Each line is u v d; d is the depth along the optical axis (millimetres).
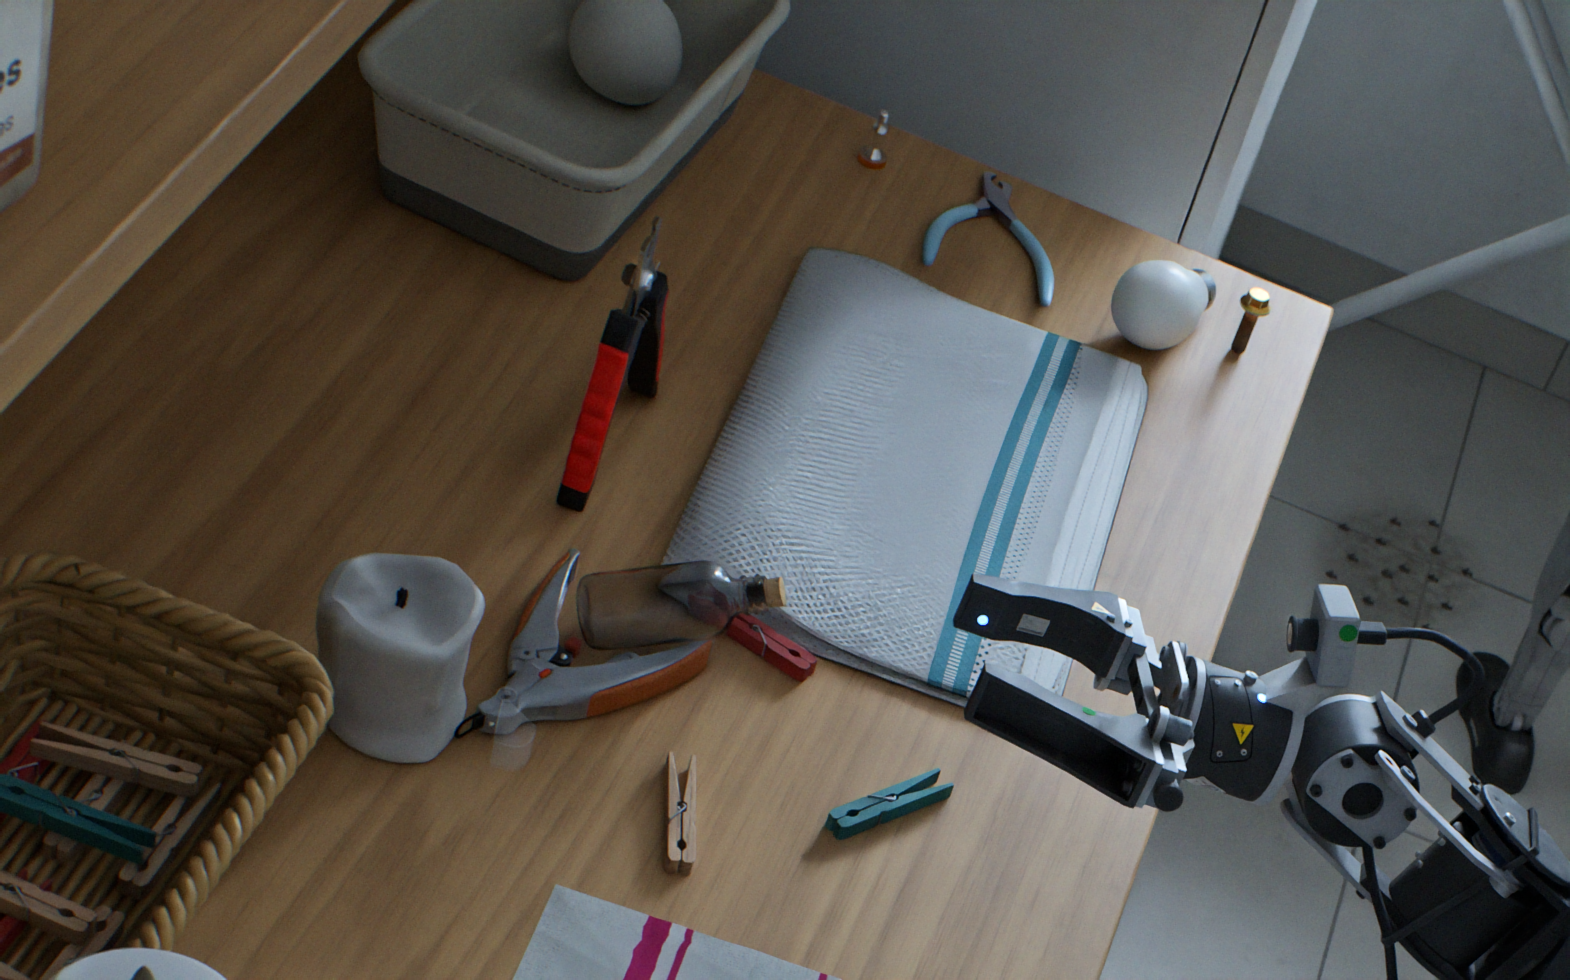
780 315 1649
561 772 1371
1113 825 1466
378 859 1300
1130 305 1708
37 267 896
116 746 1264
